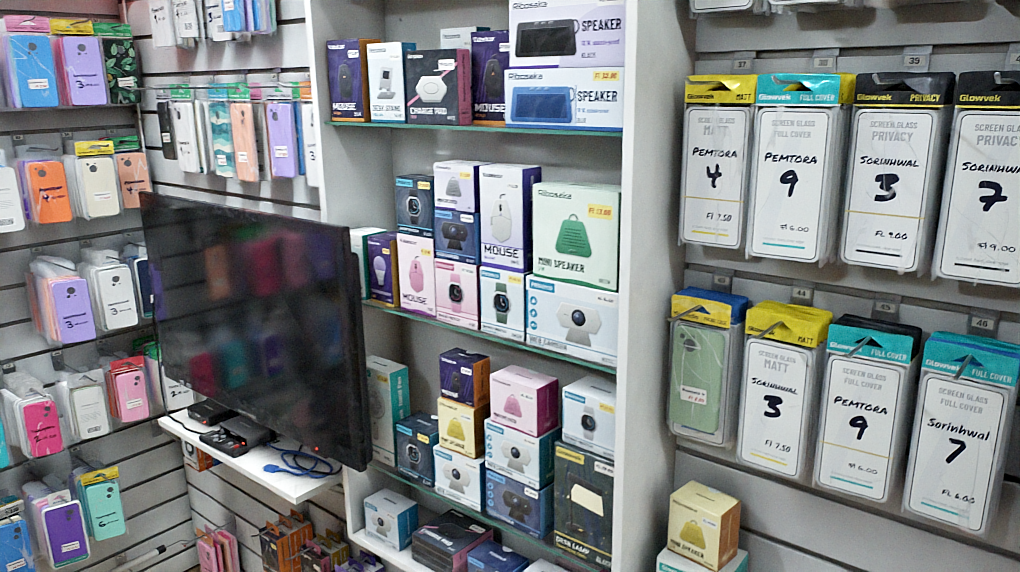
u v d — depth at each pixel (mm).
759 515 1125
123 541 2339
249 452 1788
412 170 1467
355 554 1889
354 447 1408
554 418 1227
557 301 1106
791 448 989
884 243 870
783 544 1123
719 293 1065
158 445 2391
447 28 1210
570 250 1073
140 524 2374
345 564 1797
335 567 1762
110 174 1961
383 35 1430
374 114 1286
